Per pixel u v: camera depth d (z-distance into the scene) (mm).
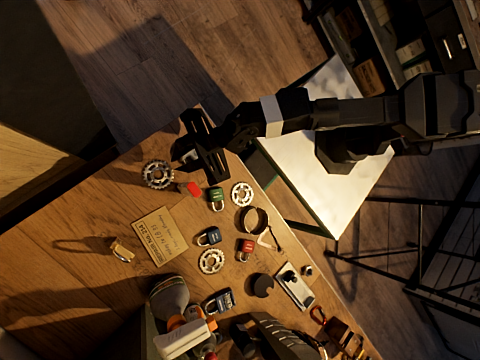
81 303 465
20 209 589
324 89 742
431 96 340
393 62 1639
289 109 339
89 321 470
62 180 606
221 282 595
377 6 1564
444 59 1374
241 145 379
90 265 473
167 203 542
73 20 1178
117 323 492
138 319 468
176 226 546
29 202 585
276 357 558
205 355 412
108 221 488
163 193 538
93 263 475
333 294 766
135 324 458
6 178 397
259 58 1653
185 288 472
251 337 589
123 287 498
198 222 573
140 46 1312
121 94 1266
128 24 1288
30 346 429
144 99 1317
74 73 236
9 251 420
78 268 464
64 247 455
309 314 720
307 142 706
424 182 2554
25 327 427
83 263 468
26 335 427
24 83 202
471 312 1873
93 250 476
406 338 2358
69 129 350
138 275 511
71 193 461
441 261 2343
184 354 482
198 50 1459
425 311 2330
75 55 1179
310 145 711
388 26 1621
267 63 1682
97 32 1223
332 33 1802
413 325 2415
